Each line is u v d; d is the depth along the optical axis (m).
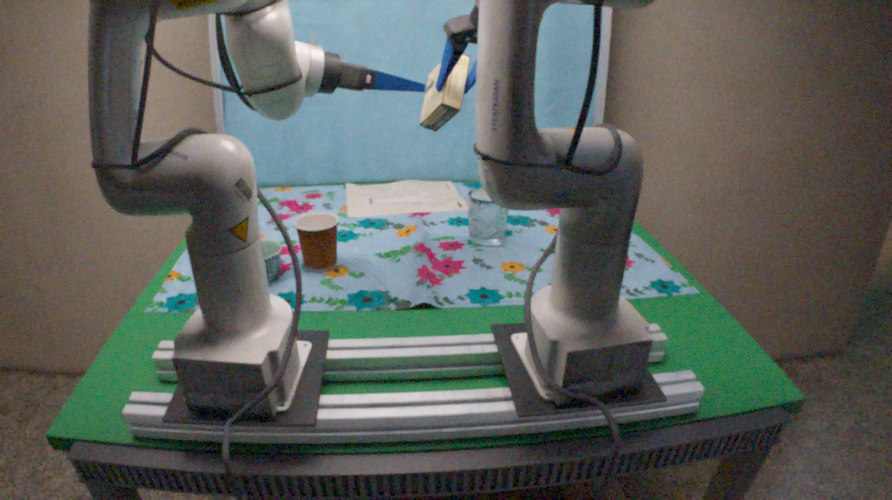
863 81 1.493
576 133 0.448
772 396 0.620
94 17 0.392
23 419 1.549
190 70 1.365
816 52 1.444
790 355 2.042
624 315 0.583
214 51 1.155
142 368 0.647
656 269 0.956
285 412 0.533
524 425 0.571
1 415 1.551
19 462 1.371
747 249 1.772
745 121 1.550
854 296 1.932
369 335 0.751
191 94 1.398
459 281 0.900
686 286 0.897
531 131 0.444
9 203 1.474
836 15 1.385
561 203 0.491
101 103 0.417
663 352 0.693
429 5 1.195
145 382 0.621
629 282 0.908
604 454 0.551
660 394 0.569
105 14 0.394
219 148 0.452
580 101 1.343
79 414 0.547
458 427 0.566
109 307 1.695
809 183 1.667
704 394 0.633
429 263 0.939
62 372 1.819
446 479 0.541
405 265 0.947
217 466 0.513
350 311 0.807
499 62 0.418
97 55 0.403
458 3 1.203
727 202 1.680
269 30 0.533
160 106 1.402
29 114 1.349
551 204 0.488
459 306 0.827
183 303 0.806
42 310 1.679
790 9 1.378
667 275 0.935
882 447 1.515
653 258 0.999
